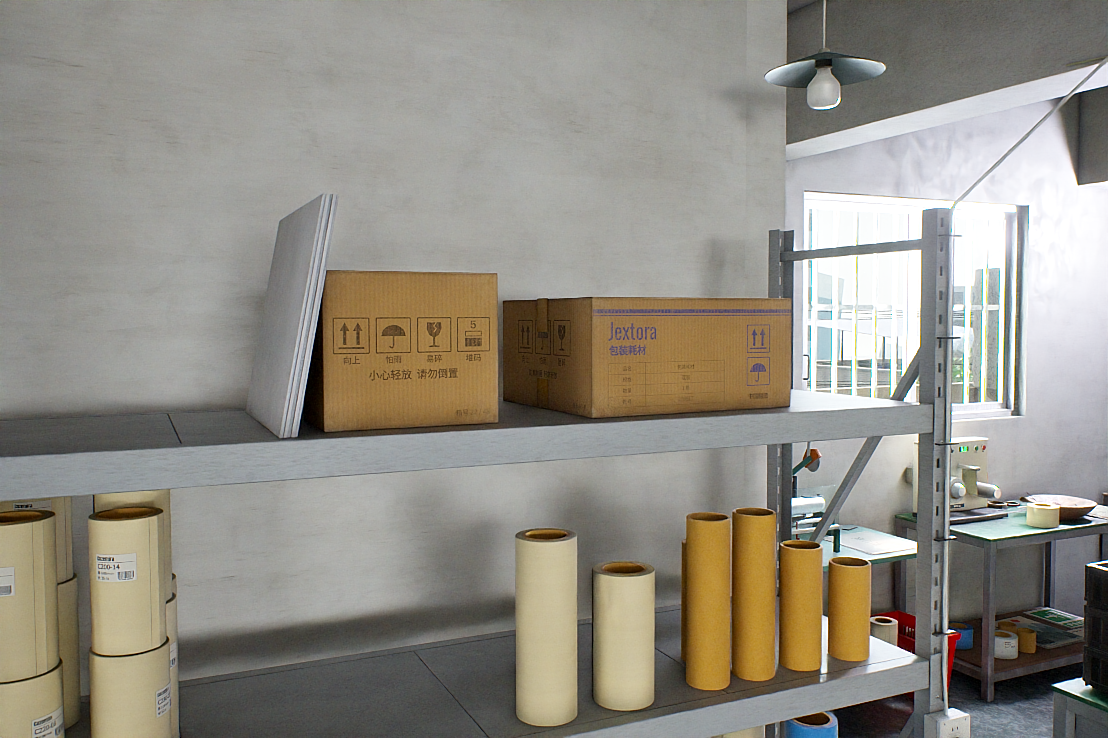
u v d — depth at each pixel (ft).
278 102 7.375
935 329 6.308
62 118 6.755
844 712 14.078
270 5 7.320
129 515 4.720
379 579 7.873
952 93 10.754
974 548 17.022
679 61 8.884
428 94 7.878
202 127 7.150
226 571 7.356
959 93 10.664
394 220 7.801
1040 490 17.690
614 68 8.599
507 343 6.570
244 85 7.264
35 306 6.732
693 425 5.530
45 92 6.703
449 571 8.130
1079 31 9.318
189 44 7.087
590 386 5.506
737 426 5.662
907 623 15.599
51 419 5.570
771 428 5.769
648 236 8.821
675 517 9.075
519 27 8.194
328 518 7.673
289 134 7.419
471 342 5.192
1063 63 9.484
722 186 9.144
